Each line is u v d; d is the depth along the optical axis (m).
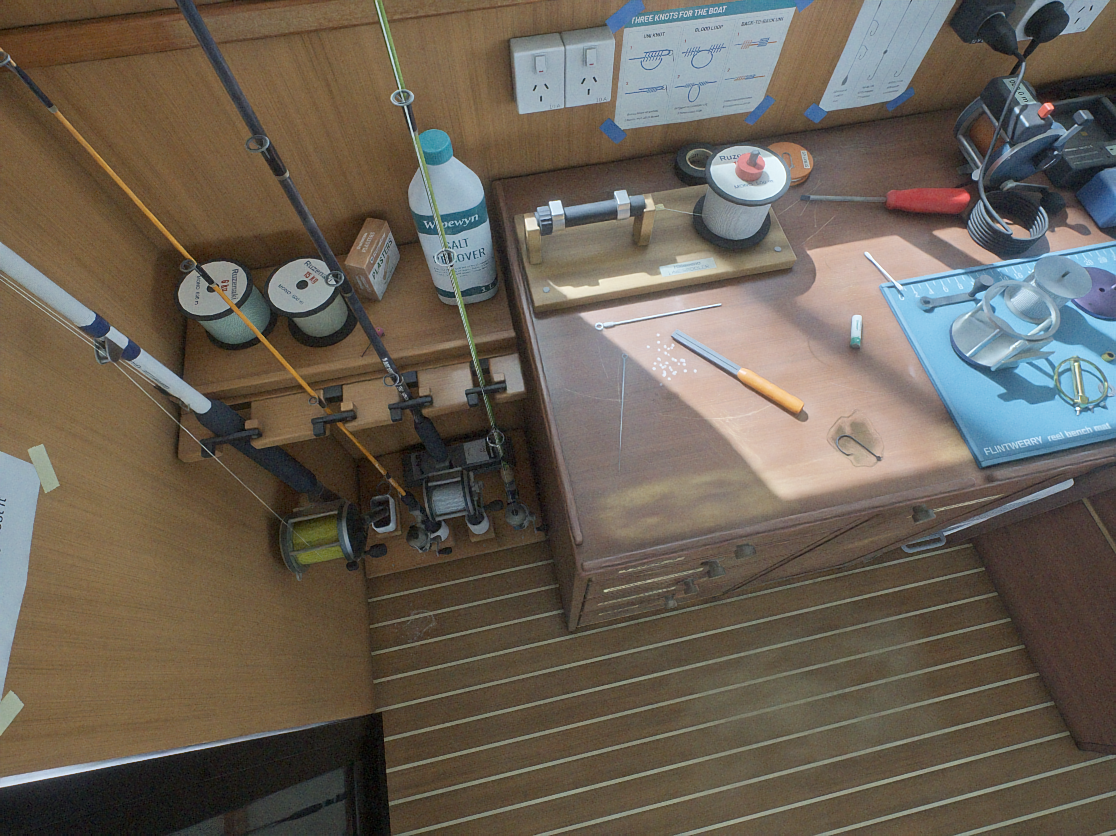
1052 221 0.763
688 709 1.302
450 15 0.600
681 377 0.664
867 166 0.807
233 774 0.752
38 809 0.464
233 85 0.344
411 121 0.388
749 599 1.403
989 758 1.260
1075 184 0.791
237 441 0.730
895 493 0.593
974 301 0.705
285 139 0.684
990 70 0.815
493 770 1.252
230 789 0.740
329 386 0.769
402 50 0.621
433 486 0.951
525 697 1.313
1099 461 0.621
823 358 0.674
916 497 0.590
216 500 0.809
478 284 0.786
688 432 0.635
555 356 0.676
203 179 0.708
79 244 0.632
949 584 1.417
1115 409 0.642
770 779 1.244
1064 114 0.833
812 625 1.377
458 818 1.216
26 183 0.573
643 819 1.214
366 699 1.259
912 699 1.309
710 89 0.745
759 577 1.134
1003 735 1.278
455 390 0.765
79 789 0.506
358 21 0.574
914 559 1.443
